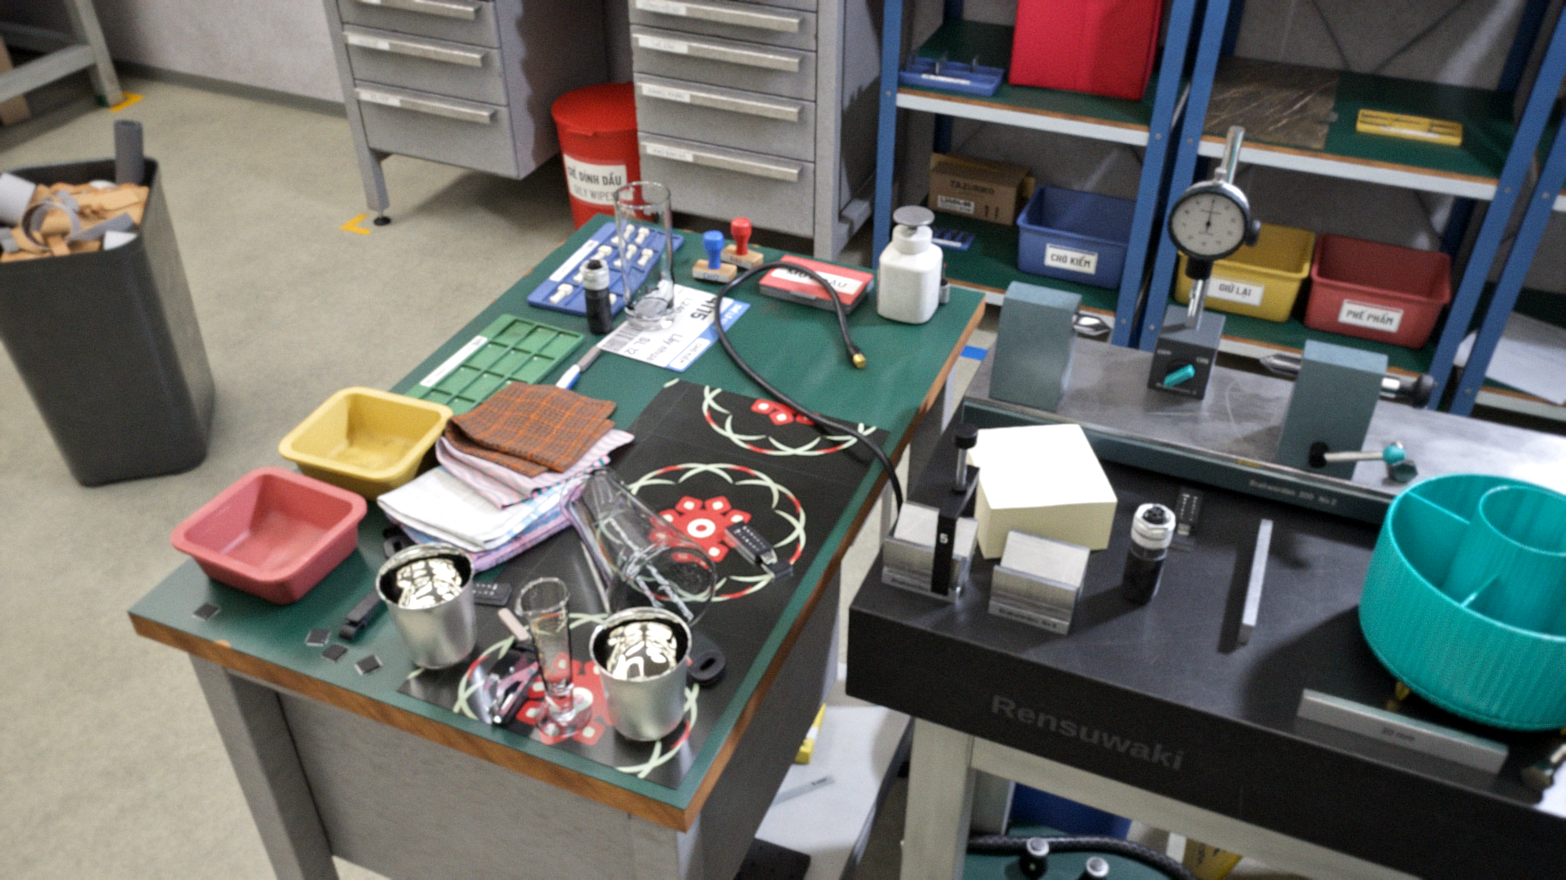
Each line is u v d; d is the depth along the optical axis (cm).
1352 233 285.2
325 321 290.2
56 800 185.5
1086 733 94.3
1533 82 253.5
